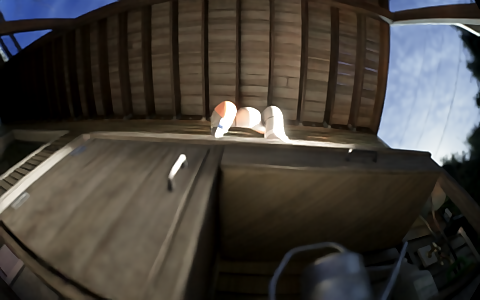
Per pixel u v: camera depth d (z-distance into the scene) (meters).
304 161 0.619
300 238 0.713
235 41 2.330
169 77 2.636
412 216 0.614
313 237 0.705
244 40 2.312
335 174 0.575
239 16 2.042
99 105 2.951
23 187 1.279
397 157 0.623
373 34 1.934
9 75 2.741
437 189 0.823
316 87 2.437
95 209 0.404
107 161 0.613
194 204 0.453
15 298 0.309
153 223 0.388
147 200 0.454
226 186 0.639
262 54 2.361
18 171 1.429
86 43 2.389
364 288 0.270
